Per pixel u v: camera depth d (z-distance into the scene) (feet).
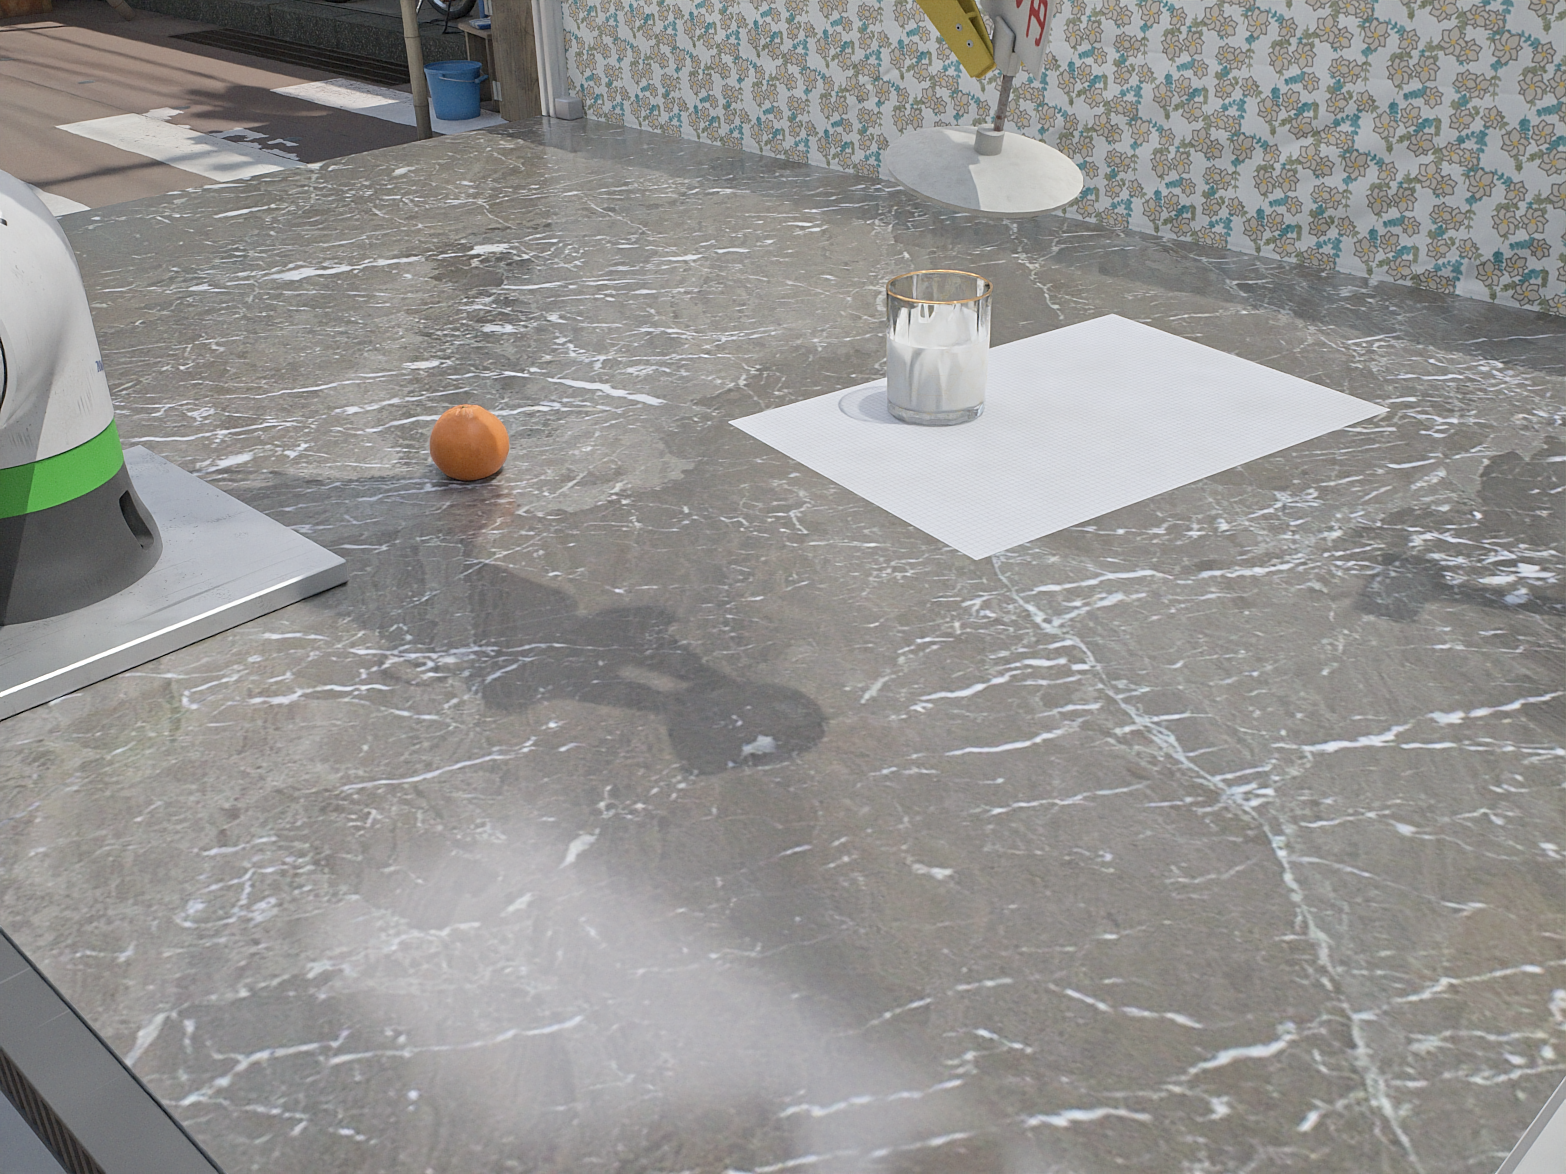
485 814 2.623
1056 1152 1.974
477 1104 2.067
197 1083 2.113
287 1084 2.107
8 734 2.876
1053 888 2.420
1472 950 2.279
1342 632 3.077
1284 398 4.143
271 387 4.402
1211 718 2.822
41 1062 2.169
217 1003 2.246
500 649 3.100
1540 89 4.475
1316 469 3.748
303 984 2.275
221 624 3.176
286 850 2.552
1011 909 2.379
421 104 18.388
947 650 3.053
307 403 4.289
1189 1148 1.975
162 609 3.164
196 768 2.764
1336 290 4.914
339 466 3.908
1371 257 4.989
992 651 3.046
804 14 6.275
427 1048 2.157
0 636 3.084
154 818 2.639
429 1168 1.977
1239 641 3.056
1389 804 2.587
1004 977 2.250
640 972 2.278
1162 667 2.979
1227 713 2.835
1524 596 3.185
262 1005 2.240
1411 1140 1.979
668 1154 1.986
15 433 3.008
